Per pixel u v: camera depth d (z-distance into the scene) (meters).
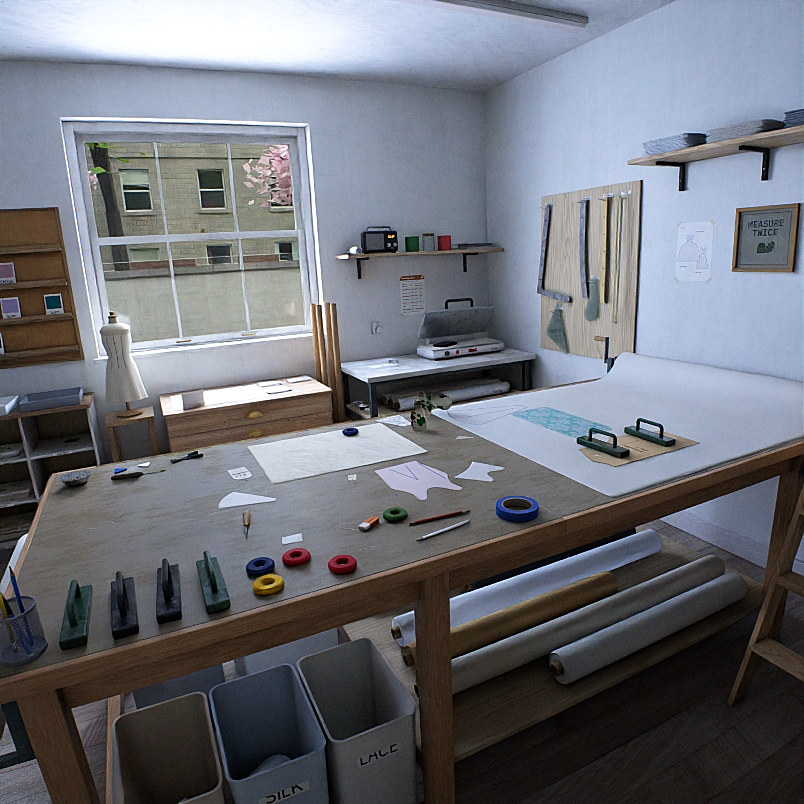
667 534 3.108
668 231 2.936
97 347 3.458
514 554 1.478
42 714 1.008
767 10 2.268
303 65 3.396
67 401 3.082
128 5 2.426
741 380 2.340
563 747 1.782
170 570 1.233
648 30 2.818
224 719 1.614
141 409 3.494
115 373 3.244
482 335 4.636
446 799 1.540
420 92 3.963
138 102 3.223
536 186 3.827
